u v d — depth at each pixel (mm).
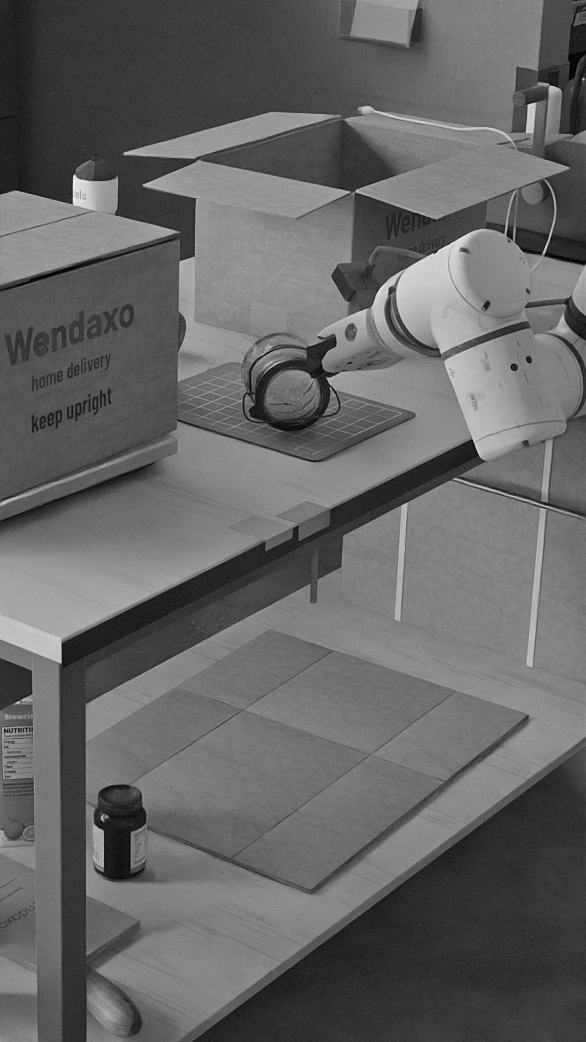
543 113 3293
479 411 2257
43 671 2161
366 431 2614
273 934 2745
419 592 3567
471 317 2245
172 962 2681
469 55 4389
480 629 3512
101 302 2326
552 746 3227
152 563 2241
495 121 4398
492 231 2259
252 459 2525
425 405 2717
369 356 2412
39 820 2235
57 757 2187
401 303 2311
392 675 3408
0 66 4983
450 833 2987
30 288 2230
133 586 2187
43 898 2270
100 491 2418
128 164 5044
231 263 2934
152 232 2395
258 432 2599
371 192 2776
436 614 3559
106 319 2340
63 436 2336
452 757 3170
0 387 2234
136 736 3197
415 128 3148
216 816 2993
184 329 2834
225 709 3285
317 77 4637
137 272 2360
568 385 2285
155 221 5046
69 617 2116
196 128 4886
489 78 4376
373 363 2457
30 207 2476
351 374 2818
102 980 2567
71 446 2351
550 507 3302
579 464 3297
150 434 2456
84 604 2144
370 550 3605
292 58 4663
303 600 3673
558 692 3390
